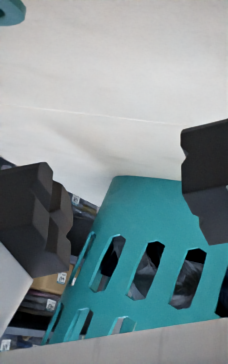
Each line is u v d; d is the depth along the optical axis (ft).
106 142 2.152
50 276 12.573
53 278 12.673
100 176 2.746
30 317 14.707
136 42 1.303
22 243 0.526
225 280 2.455
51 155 2.537
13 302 0.546
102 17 1.222
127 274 2.446
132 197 2.552
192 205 0.488
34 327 12.510
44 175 0.543
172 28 1.206
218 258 2.365
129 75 1.494
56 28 1.318
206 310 2.319
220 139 0.493
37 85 1.709
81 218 14.157
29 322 13.991
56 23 1.294
